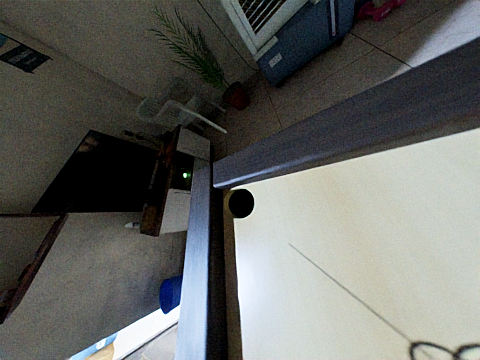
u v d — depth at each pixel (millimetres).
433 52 517
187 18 881
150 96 1428
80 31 915
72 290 662
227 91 1291
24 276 509
